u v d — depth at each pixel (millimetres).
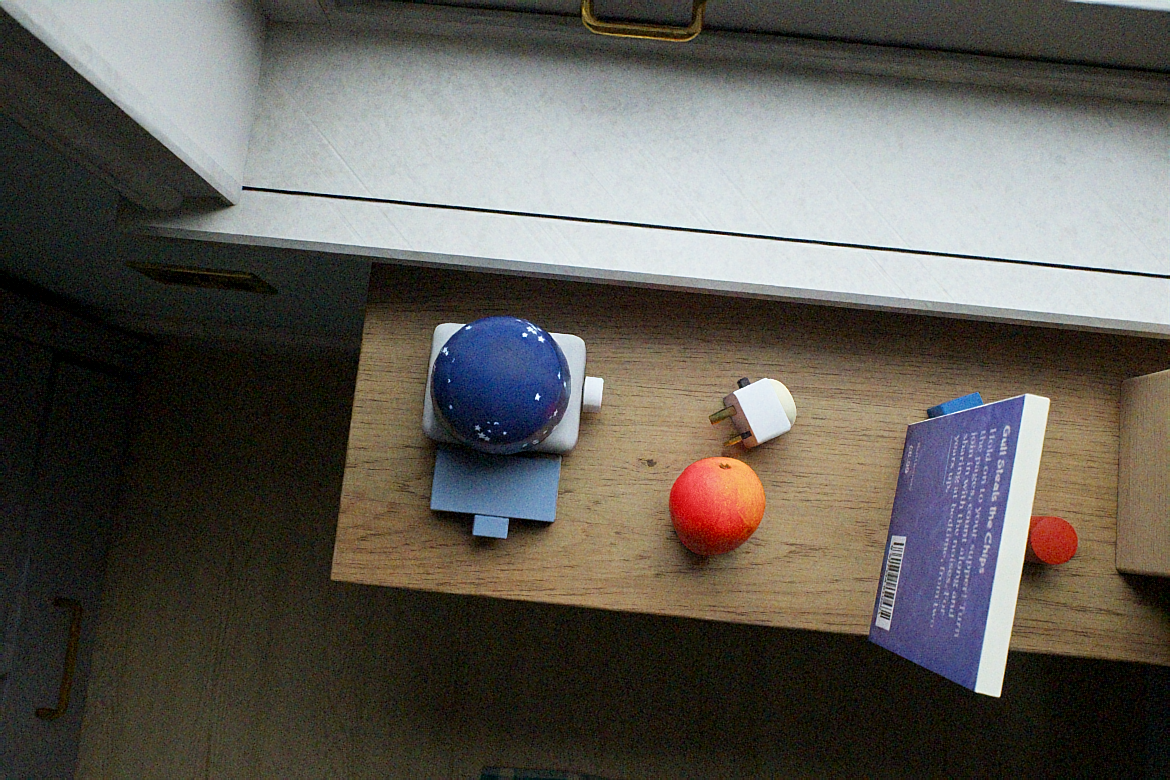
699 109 721
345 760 1477
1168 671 1121
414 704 1487
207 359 1562
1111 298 699
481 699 1488
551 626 1501
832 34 691
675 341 769
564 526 750
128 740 1483
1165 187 710
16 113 541
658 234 708
